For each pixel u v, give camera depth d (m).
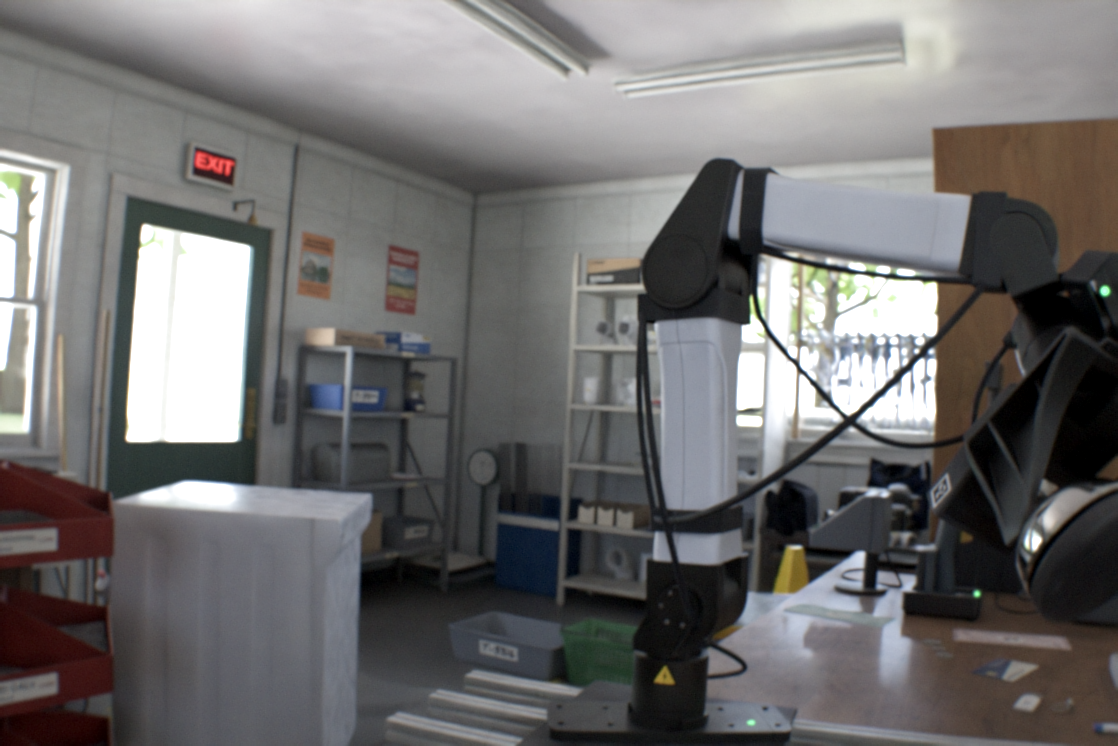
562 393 5.751
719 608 0.658
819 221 0.643
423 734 0.695
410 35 3.440
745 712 0.718
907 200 0.606
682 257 0.679
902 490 4.240
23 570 2.163
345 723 2.626
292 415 4.802
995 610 1.259
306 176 4.846
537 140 4.863
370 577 5.349
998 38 3.040
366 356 5.261
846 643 1.079
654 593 0.685
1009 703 0.828
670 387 0.700
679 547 0.676
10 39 3.290
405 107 4.365
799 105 4.015
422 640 4.203
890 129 4.239
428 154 5.244
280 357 4.701
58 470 3.571
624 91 3.854
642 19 3.196
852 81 3.648
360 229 5.243
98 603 3.725
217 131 4.298
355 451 4.871
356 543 2.781
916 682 0.910
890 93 3.744
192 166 4.123
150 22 3.285
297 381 4.832
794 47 3.345
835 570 1.599
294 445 4.816
